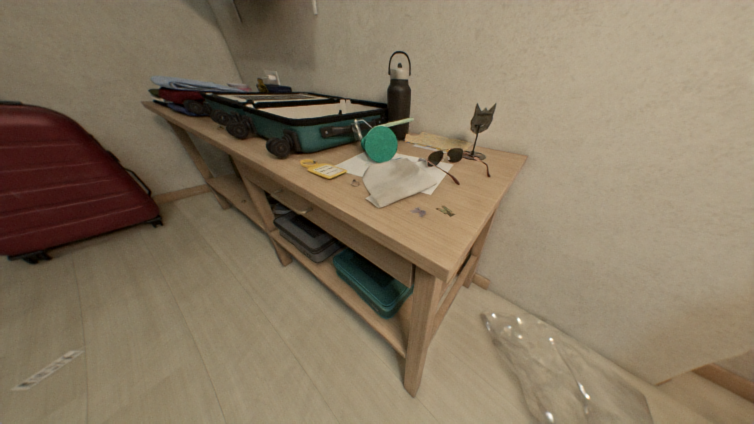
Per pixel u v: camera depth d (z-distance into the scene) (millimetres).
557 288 830
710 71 463
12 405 755
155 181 1581
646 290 669
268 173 545
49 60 1230
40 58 1217
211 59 1583
